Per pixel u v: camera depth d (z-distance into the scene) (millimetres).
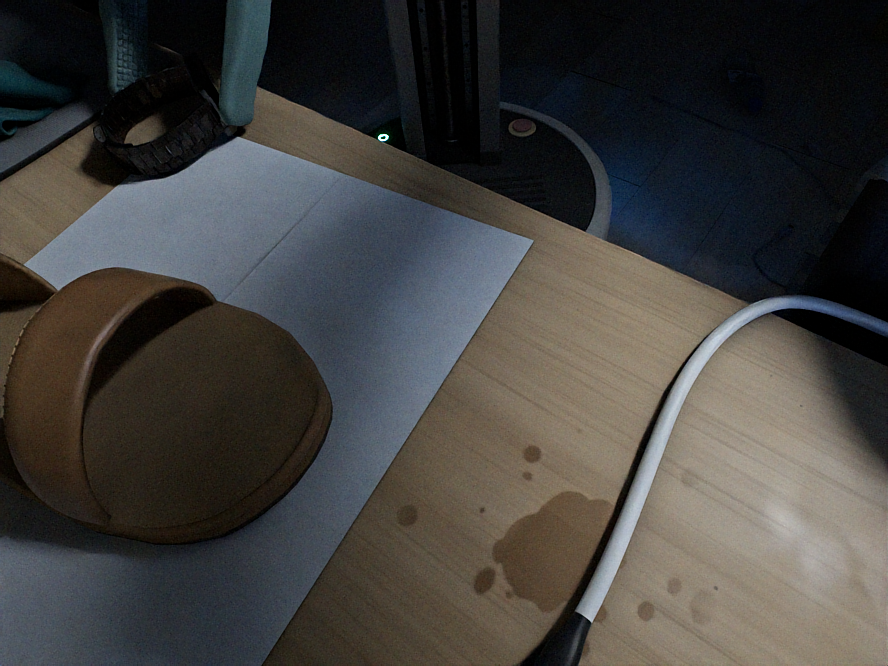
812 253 290
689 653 163
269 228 270
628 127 1423
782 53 1554
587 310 232
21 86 317
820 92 1449
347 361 226
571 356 220
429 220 266
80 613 181
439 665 167
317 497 196
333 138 305
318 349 230
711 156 1344
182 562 187
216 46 1784
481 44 820
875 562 173
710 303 229
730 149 1354
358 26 1785
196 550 189
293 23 1826
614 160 1360
